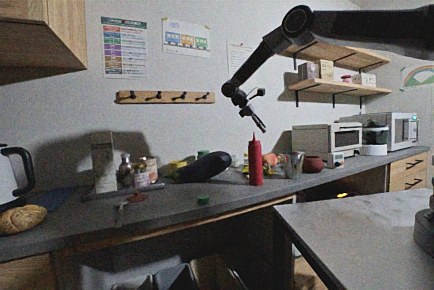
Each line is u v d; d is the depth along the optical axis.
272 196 0.566
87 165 0.739
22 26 0.403
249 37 1.038
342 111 1.442
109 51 0.750
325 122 1.352
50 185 0.685
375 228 0.344
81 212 0.462
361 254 0.277
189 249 0.931
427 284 0.208
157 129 0.853
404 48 0.276
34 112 0.654
